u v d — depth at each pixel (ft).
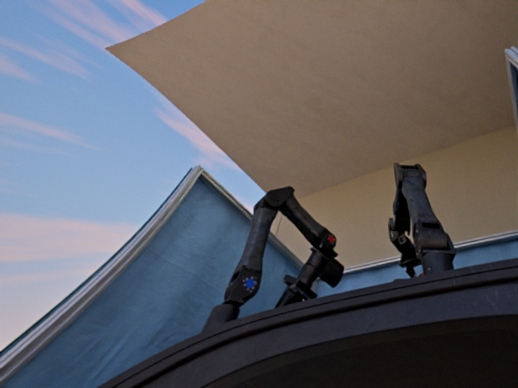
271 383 2.225
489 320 1.396
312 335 1.642
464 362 2.019
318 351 1.645
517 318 1.365
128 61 6.626
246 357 1.735
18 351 2.664
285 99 7.138
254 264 2.541
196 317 3.648
